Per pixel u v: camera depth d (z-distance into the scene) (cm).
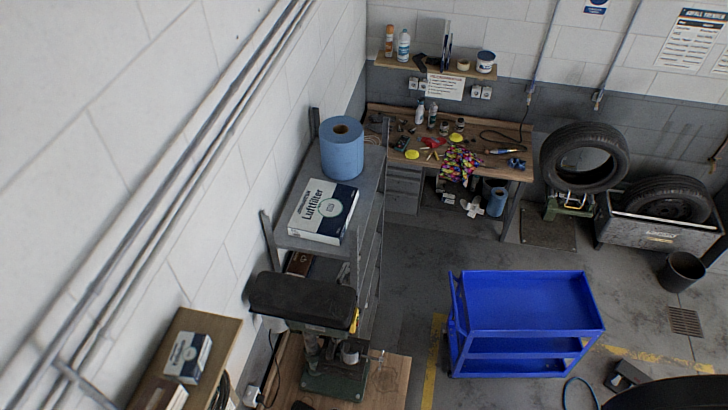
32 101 76.9
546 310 284.0
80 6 83.5
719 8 289.9
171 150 120.2
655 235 378.3
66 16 80.8
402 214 432.9
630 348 347.1
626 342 350.3
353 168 225.2
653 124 359.0
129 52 98.4
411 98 388.3
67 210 88.5
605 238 392.9
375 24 346.7
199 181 130.4
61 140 84.3
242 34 149.4
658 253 406.1
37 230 82.2
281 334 254.7
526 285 295.7
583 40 323.0
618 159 333.8
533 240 412.7
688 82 328.9
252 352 210.9
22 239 79.4
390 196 398.5
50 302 87.9
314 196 213.8
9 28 70.7
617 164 339.0
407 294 376.2
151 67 106.5
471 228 422.7
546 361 326.3
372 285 321.3
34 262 82.7
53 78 80.3
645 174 395.1
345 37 289.5
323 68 251.2
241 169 166.1
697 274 370.8
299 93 217.4
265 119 180.9
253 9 154.3
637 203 368.9
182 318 134.8
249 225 182.4
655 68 326.6
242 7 146.2
